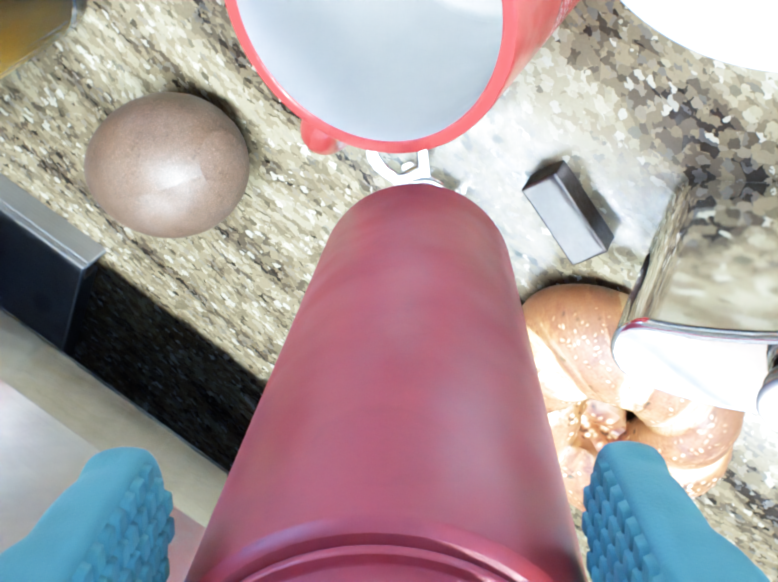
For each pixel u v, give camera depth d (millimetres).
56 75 413
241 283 442
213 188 348
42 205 469
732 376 246
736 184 302
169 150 340
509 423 125
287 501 101
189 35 367
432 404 120
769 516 385
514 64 212
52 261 465
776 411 229
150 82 391
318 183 384
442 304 156
